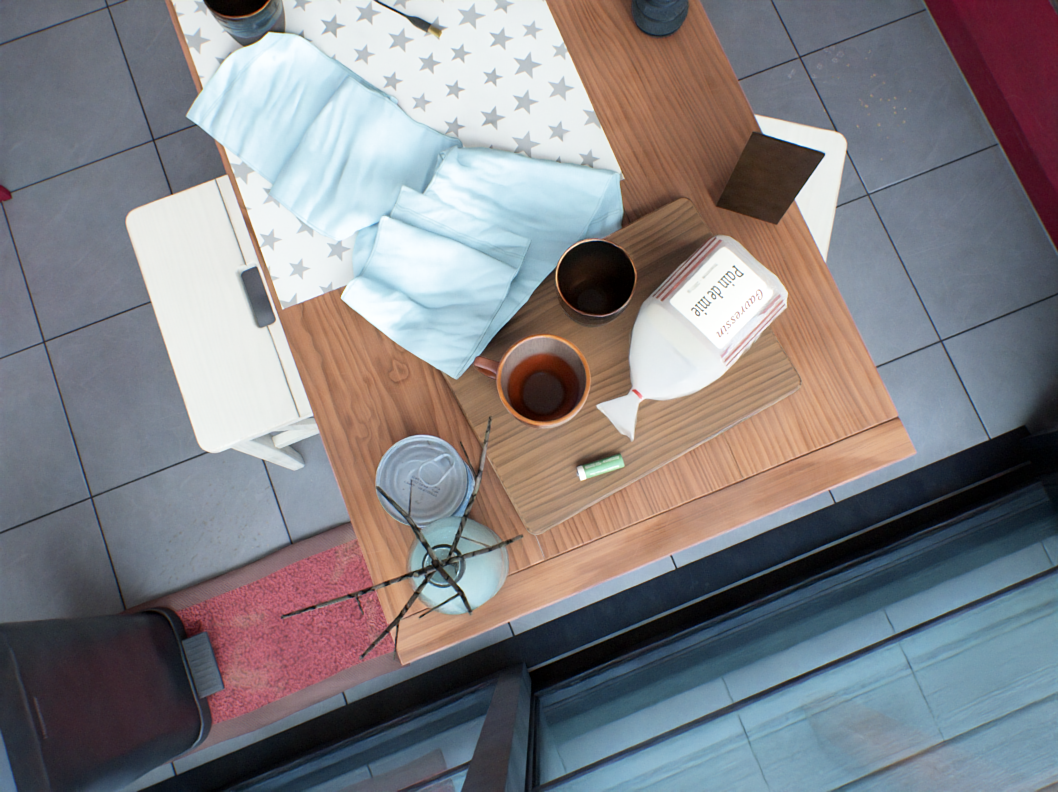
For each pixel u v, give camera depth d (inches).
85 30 74.69
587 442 36.78
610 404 35.38
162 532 66.95
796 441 37.73
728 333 34.03
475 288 38.07
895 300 69.93
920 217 71.19
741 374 37.27
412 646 36.27
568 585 36.68
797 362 38.36
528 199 39.56
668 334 36.71
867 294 70.04
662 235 38.42
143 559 66.59
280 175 39.29
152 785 63.63
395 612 36.53
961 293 70.00
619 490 37.39
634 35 41.26
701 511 37.21
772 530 66.67
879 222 71.14
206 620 65.34
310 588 65.75
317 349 38.59
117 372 69.25
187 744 60.74
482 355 37.49
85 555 66.68
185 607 65.52
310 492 67.44
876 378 38.21
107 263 70.90
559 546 36.98
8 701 40.85
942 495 66.92
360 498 37.40
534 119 40.49
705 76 40.86
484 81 40.85
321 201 39.12
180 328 51.54
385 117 39.94
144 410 68.68
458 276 38.36
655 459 36.64
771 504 37.24
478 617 36.47
